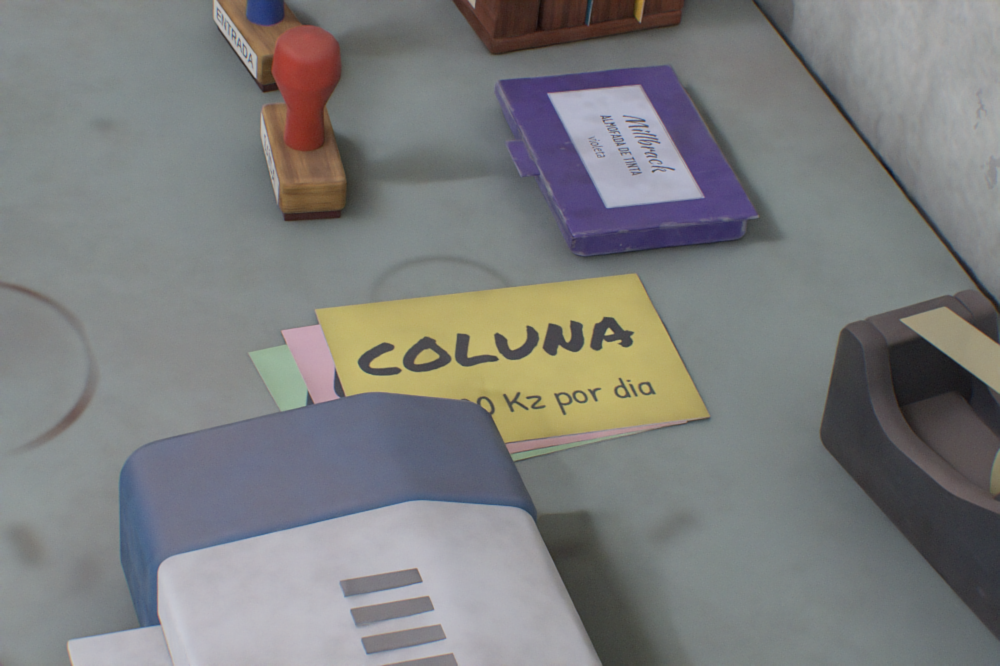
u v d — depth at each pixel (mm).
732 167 1073
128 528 827
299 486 811
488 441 844
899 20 1075
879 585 888
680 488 918
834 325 996
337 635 767
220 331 966
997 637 869
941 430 919
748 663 855
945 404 930
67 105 1072
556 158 1044
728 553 894
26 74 1087
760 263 1023
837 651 862
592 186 1031
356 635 767
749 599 878
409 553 792
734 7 1169
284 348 961
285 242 1011
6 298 972
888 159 1103
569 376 958
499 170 1059
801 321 997
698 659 854
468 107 1092
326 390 943
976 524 863
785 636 866
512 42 1123
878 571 893
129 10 1130
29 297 974
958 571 879
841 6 1122
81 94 1078
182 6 1136
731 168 1048
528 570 800
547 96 1078
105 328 963
